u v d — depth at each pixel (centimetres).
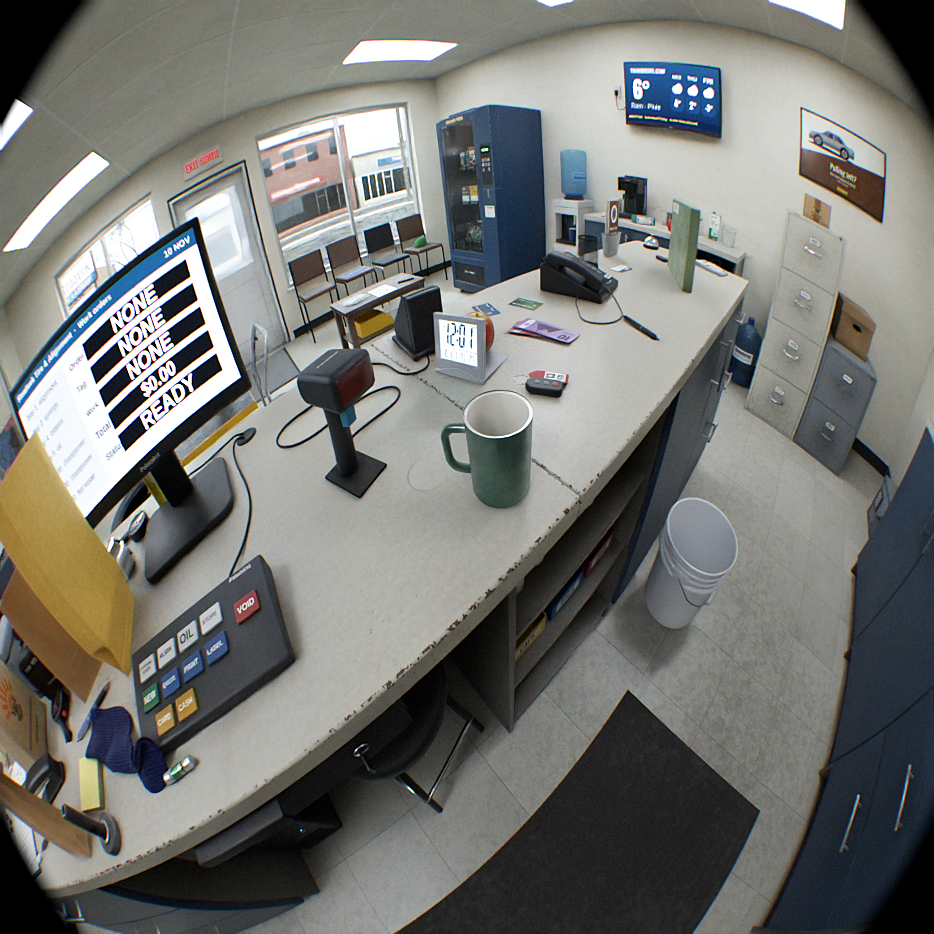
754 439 177.4
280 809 23.7
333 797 88.7
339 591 36.0
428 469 47.6
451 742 101.8
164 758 20.9
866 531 108.5
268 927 50.0
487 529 39.6
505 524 39.8
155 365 34.9
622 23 148.5
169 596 36.1
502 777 92.2
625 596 129.0
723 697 91.8
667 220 221.0
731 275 110.1
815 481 144.3
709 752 80.9
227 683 26.5
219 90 140.9
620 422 49.6
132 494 155.3
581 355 64.6
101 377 27.9
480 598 34.0
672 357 62.0
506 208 295.5
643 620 120.6
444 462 48.1
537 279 101.0
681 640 111.3
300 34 127.1
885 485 95.6
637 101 184.1
